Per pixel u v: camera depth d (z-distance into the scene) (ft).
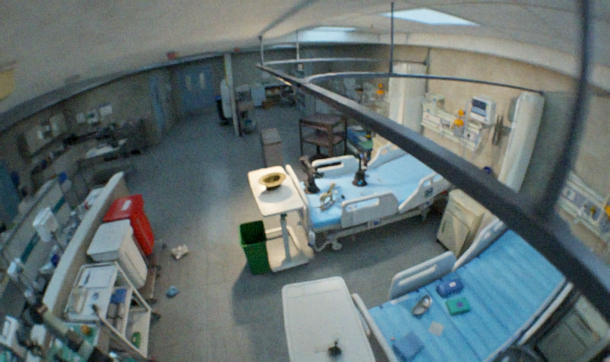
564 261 0.396
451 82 9.286
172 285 8.045
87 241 5.761
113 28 1.206
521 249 5.800
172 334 6.240
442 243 9.877
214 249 9.922
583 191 4.375
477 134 8.434
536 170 6.239
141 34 1.855
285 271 8.992
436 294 5.563
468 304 5.005
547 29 2.329
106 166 18.212
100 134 17.920
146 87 19.283
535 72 5.393
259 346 6.290
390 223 11.276
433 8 3.474
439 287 5.608
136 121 18.782
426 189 9.071
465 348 4.098
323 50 22.403
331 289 4.850
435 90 10.374
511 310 4.629
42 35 0.548
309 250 9.958
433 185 9.112
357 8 2.111
